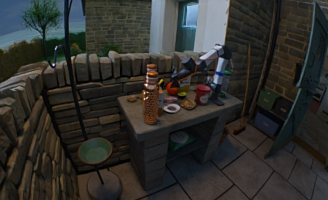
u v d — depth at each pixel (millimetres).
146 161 940
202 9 1482
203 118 914
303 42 1306
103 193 993
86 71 871
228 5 1155
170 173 1349
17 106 387
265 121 1920
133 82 1075
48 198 447
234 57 1552
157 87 676
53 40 8167
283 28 1536
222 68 953
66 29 490
